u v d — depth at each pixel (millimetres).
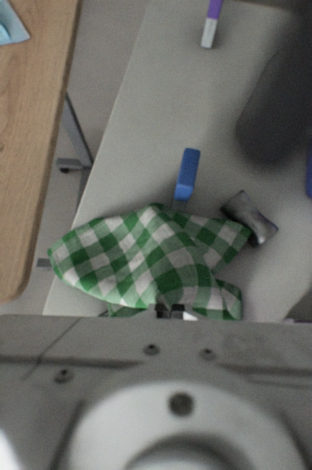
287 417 54
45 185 354
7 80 397
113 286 219
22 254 314
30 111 381
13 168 350
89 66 1529
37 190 342
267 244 282
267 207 296
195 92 345
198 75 355
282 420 50
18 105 383
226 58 366
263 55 371
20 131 369
